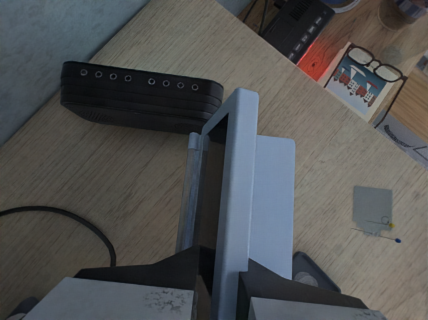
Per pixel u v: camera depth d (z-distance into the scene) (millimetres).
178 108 195
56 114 255
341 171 265
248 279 81
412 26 559
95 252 239
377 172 267
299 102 273
